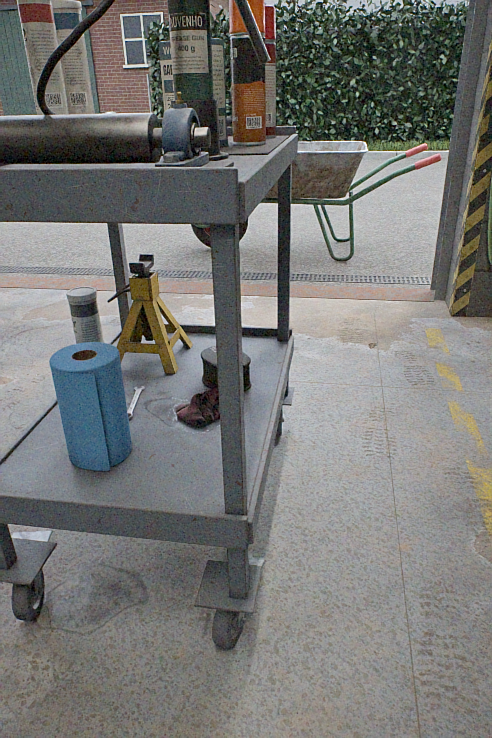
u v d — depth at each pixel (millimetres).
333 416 1677
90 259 3355
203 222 626
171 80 993
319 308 2504
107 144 685
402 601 1069
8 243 3773
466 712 877
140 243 3682
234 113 1025
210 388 1234
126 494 914
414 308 2474
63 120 692
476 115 2128
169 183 613
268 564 1160
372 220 4142
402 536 1223
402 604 1063
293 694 910
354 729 858
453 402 1734
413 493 1351
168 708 894
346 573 1134
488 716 870
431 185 5524
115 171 617
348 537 1224
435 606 1057
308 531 1244
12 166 780
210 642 999
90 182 627
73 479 954
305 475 1424
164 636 1013
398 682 924
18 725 876
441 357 2022
